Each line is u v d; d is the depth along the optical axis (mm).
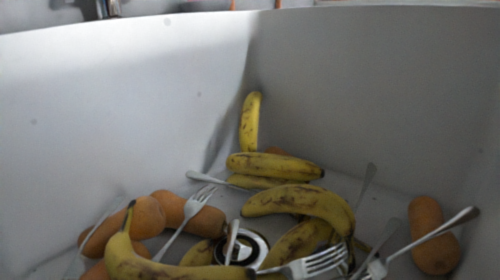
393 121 415
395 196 439
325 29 453
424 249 276
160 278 229
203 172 537
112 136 392
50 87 316
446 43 328
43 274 318
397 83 394
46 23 381
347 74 450
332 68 466
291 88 542
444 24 323
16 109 291
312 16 463
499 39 281
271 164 395
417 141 396
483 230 223
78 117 350
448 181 374
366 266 301
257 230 394
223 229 371
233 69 542
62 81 326
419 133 390
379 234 363
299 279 264
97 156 380
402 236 354
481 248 204
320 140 527
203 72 491
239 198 471
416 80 373
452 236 273
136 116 414
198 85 489
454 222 273
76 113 347
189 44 458
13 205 303
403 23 361
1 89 274
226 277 223
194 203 375
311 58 490
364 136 459
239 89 565
